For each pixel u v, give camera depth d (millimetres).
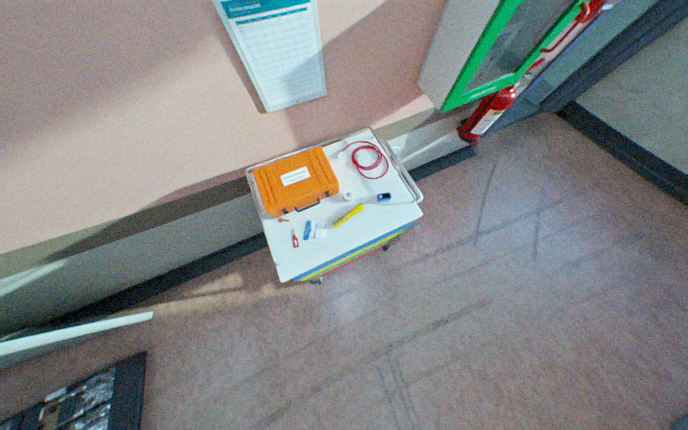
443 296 1629
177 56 533
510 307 1615
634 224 1897
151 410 1379
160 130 665
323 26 605
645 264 1771
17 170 635
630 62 1971
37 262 968
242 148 853
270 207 766
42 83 504
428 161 1986
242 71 612
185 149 753
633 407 1444
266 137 855
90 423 1263
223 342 1496
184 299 1599
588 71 2046
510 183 2037
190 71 566
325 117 901
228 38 540
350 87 823
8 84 494
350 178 934
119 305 1588
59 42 463
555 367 1491
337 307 1584
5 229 782
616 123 2141
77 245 966
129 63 515
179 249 1362
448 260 1737
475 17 642
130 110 593
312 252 801
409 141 1445
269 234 826
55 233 868
